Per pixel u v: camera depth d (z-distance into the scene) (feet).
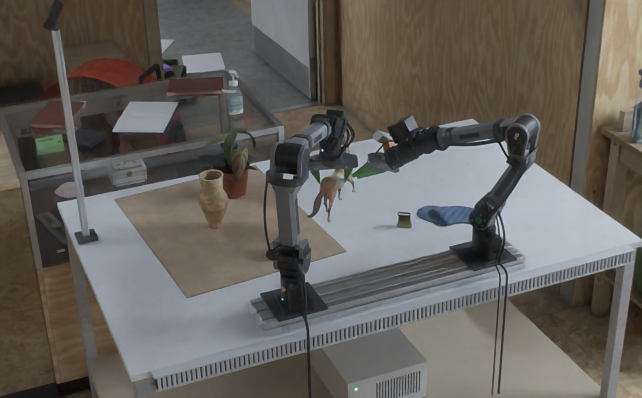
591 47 12.102
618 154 12.369
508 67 13.911
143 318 8.933
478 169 11.300
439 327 12.063
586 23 12.126
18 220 11.009
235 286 9.346
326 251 9.824
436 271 9.242
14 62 17.199
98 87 15.247
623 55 12.121
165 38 23.505
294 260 8.487
